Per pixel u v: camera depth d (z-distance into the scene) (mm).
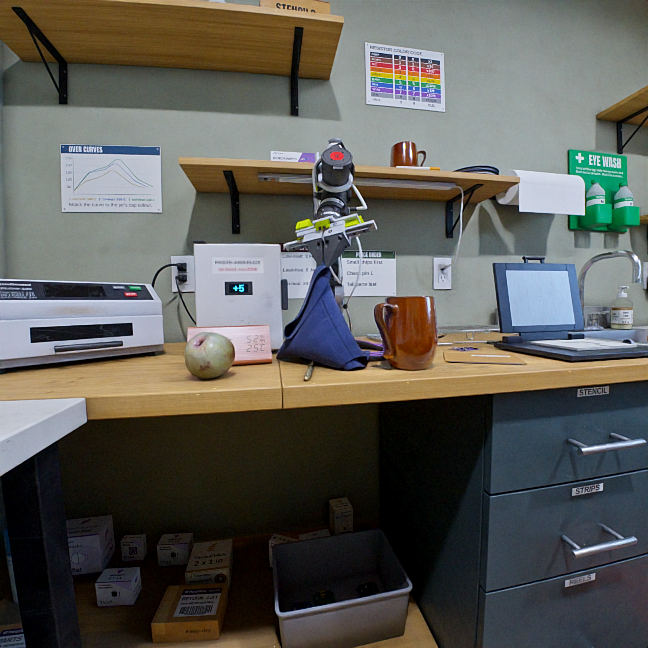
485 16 1128
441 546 664
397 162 974
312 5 857
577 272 1241
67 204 938
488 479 516
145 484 1017
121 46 870
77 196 941
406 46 1085
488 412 515
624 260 1278
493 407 504
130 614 748
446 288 1147
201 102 988
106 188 953
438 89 1108
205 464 1045
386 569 816
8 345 513
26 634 333
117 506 1006
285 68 988
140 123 962
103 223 960
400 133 1097
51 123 921
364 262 1095
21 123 907
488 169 948
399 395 449
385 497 1013
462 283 1162
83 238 953
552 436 525
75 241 950
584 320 1123
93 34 822
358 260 1091
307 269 1065
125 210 966
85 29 804
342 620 657
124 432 1000
